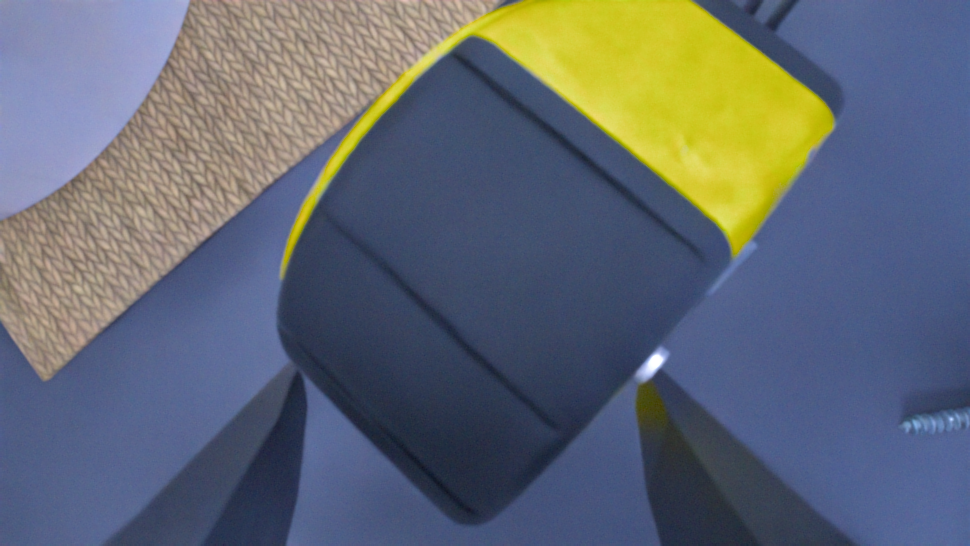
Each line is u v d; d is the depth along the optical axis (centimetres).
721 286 26.1
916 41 26.8
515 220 7.1
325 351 8.4
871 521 26.2
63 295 24.5
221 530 7.8
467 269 7.2
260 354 25.2
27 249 24.4
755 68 9.3
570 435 7.2
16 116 18.1
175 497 8.0
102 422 24.8
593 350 6.8
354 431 25.3
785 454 26.1
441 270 7.3
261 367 25.2
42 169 21.9
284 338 9.0
